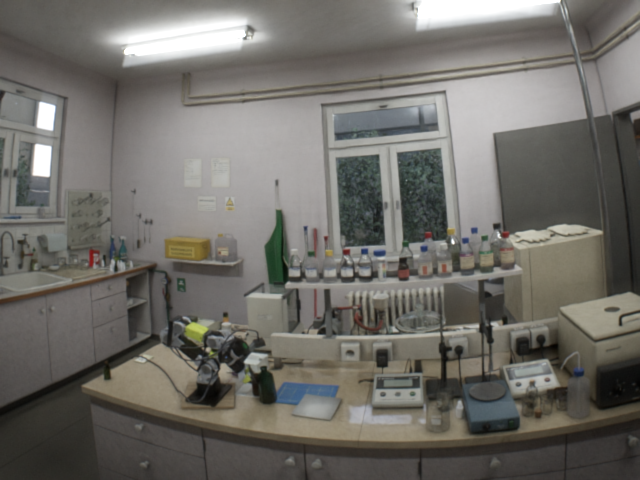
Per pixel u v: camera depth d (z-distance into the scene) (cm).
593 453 73.3
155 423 105.9
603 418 75.6
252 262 339.5
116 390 115.4
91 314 257.9
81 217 341.2
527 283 143.4
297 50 361.4
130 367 137.4
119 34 300.7
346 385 129.3
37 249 279.8
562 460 75.2
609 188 273.4
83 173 359.5
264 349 165.4
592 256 139.3
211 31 305.5
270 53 365.5
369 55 375.0
